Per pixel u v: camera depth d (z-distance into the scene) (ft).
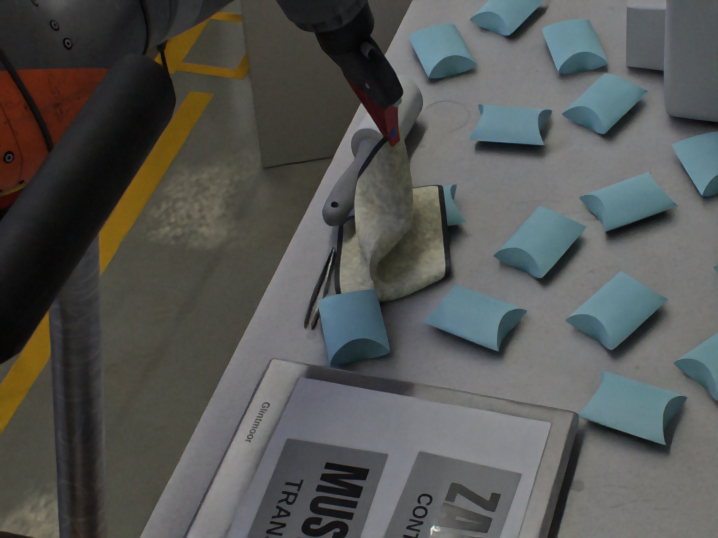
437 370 5.386
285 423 5.145
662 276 5.655
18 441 9.709
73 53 4.156
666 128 6.267
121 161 2.238
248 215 11.120
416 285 5.654
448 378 5.356
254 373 5.428
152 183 11.434
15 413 9.879
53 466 9.545
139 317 10.435
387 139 5.690
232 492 4.954
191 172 11.506
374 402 5.187
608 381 5.185
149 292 10.604
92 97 2.305
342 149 6.296
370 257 5.651
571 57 6.526
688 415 5.173
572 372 5.341
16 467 9.559
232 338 10.239
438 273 5.682
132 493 9.353
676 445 5.084
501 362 5.395
